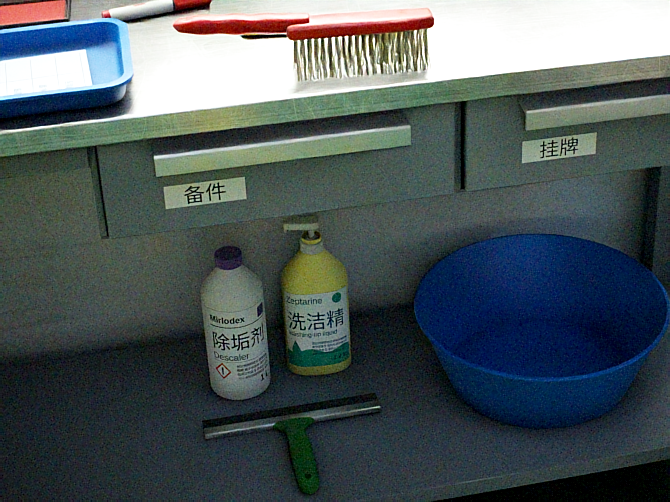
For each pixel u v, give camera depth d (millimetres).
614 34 1601
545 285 2131
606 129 1606
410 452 1880
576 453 1869
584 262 2107
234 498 1807
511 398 1865
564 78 1538
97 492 1821
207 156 1473
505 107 1563
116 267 2060
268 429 1924
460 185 1619
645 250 2214
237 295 1904
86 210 2003
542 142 1595
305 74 1508
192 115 1462
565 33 1606
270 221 2079
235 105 1468
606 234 2226
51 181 1969
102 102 1460
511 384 1838
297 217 2086
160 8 1675
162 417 1956
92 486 1831
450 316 2072
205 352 2088
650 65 1554
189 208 1538
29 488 1829
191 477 1845
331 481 1833
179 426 1938
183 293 2107
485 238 2178
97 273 2058
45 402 1989
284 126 1514
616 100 1552
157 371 2049
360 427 1929
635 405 1954
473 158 1586
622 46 1572
